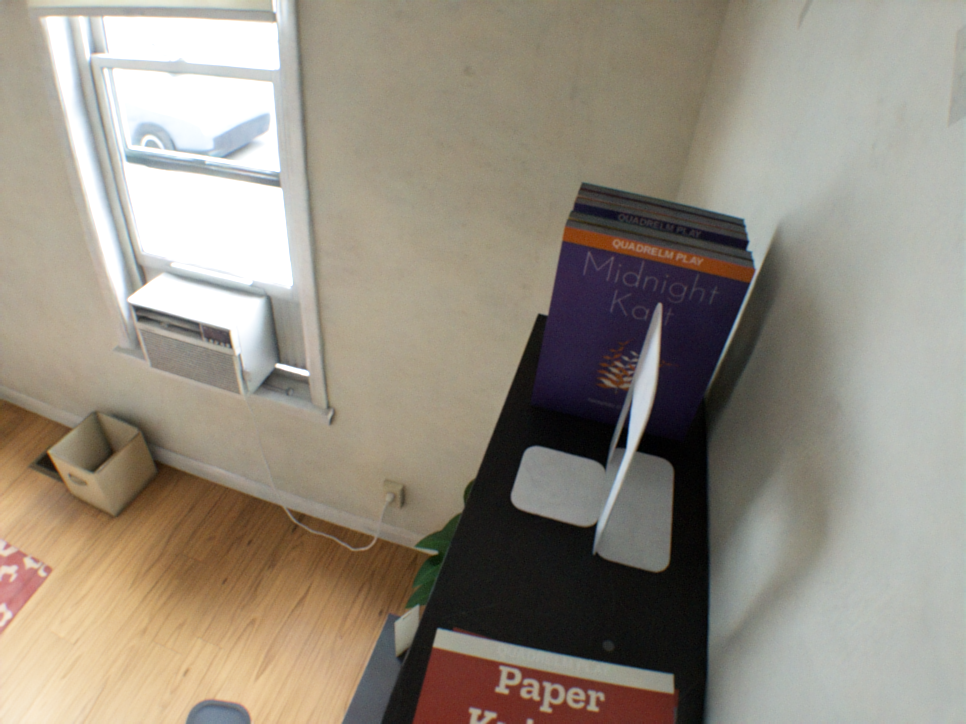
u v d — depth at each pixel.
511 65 1.170
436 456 1.962
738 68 0.756
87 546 2.133
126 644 1.858
